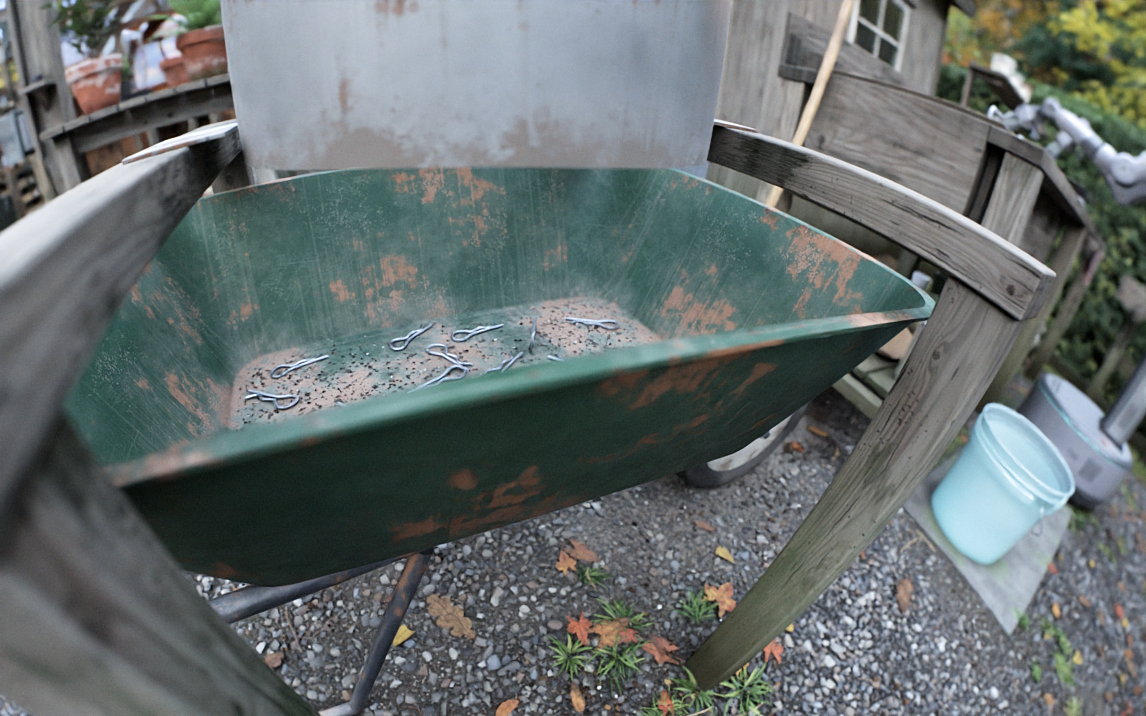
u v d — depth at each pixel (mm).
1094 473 752
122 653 105
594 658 701
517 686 670
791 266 484
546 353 650
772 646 691
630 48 188
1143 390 578
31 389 83
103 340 348
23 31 546
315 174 573
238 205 554
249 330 627
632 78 201
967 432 1136
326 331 670
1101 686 461
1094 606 615
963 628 668
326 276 638
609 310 755
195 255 555
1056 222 680
